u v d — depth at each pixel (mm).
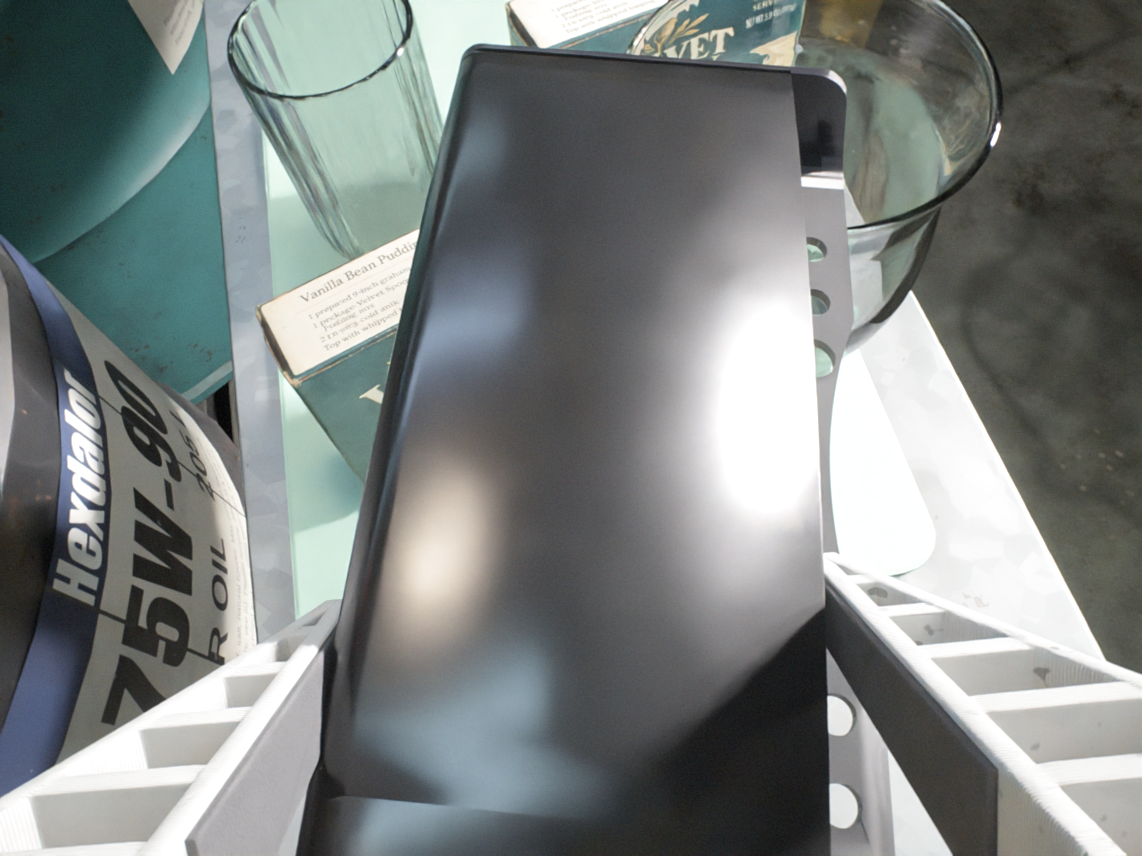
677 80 157
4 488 317
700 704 104
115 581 383
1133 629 948
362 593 110
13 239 728
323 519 325
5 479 317
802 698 105
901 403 328
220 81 438
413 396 121
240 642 503
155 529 428
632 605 109
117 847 70
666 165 144
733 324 128
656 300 130
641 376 123
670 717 104
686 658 106
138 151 761
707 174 143
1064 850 60
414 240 267
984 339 1120
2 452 310
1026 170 1232
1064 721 77
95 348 453
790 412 121
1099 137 1247
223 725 91
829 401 152
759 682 105
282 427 344
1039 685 89
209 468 545
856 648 102
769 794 100
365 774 101
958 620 99
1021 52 1331
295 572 317
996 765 70
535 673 105
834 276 165
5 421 315
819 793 101
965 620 98
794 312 129
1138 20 1340
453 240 135
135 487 420
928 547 300
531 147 146
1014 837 67
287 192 398
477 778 101
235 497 572
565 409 121
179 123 789
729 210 139
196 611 455
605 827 99
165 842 70
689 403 121
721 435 119
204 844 72
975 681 90
